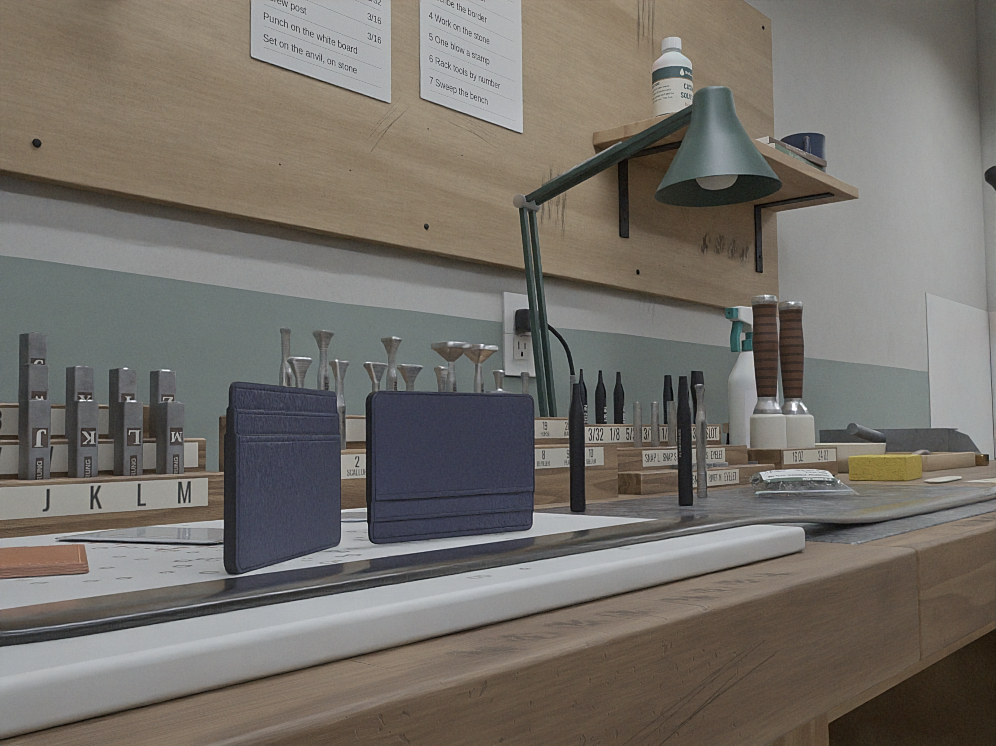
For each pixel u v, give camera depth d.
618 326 1.577
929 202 2.806
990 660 1.167
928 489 1.033
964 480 1.208
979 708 1.172
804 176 1.710
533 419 0.511
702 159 1.088
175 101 0.971
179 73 0.975
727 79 1.861
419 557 0.372
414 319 1.232
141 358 0.951
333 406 0.449
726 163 1.076
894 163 2.599
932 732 1.206
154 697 0.230
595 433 1.060
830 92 2.290
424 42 1.239
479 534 0.487
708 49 1.810
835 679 0.435
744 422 1.575
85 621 0.250
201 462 0.653
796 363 1.379
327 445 0.436
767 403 1.315
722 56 1.850
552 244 1.424
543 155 1.418
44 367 0.587
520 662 0.275
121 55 0.930
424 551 0.391
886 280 2.512
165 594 0.291
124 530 0.509
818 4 2.261
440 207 1.250
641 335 1.627
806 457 1.318
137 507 0.581
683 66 1.479
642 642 0.320
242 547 0.358
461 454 0.479
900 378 2.556
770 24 2.016
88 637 0.247
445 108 1.266
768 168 1.096
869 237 2.436
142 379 0.951
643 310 1.635
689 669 0.341
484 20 1.330
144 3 0.950
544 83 1.427
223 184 1.008
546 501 0.875
